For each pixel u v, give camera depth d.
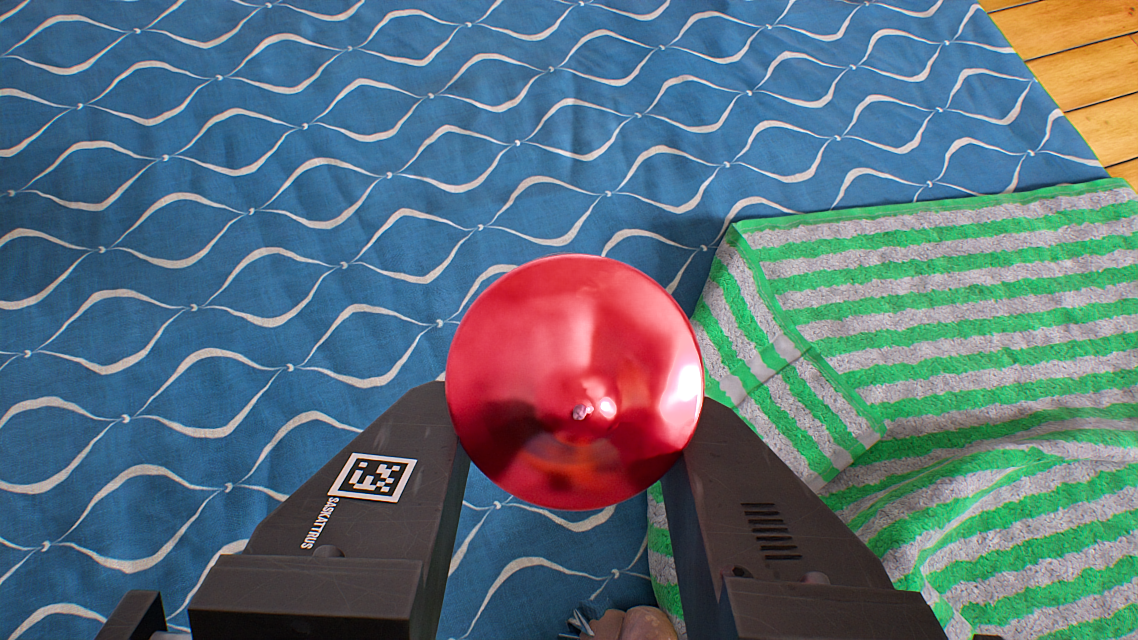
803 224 0.484
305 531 0.144
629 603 0.372
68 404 0.396
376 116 0.491
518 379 0.160
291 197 0.460
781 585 0.131
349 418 0.408
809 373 0.437
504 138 0.494
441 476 0.161
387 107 0.494
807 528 0.155
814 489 0.409
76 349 0.409
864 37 0.564
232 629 0.120
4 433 0.387
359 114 0.490
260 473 0.392
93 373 0.404
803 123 0.524
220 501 0.384
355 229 0.455
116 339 0.413
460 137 0.490
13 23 0.492
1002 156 0.529
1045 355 0.462
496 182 0.479
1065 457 0.410
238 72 0.494
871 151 0.520
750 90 0.531
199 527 0.378
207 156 0.466
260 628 0.120
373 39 0.516
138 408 0.399
